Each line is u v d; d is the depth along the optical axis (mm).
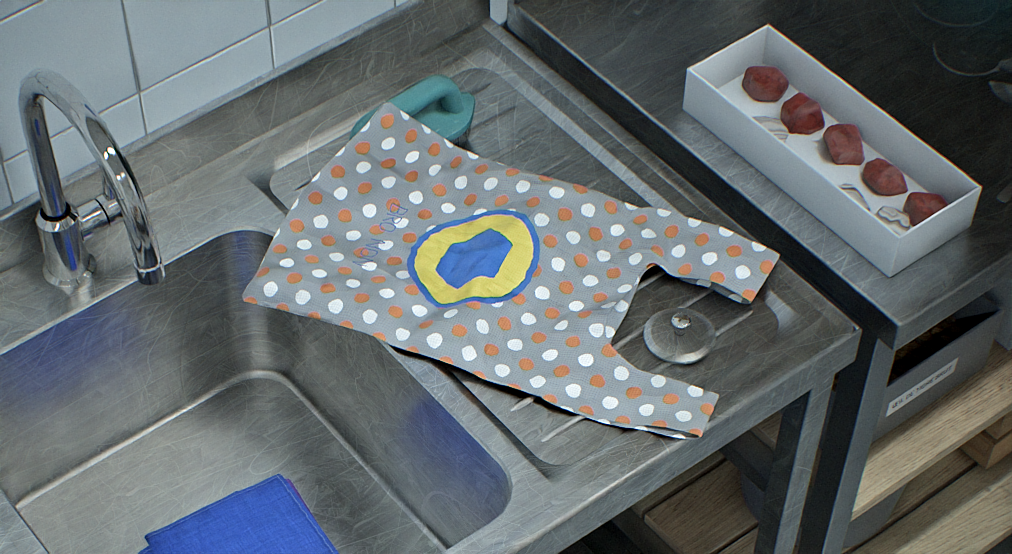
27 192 1847
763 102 1968
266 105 1950
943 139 1933
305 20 1919
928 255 1844
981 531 2538
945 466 2602
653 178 1918
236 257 1934
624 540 2599
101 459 2003
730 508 2578
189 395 2032
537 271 1842
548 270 1844
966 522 2548
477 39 2048
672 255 1852
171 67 1851
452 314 1803
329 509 1953
